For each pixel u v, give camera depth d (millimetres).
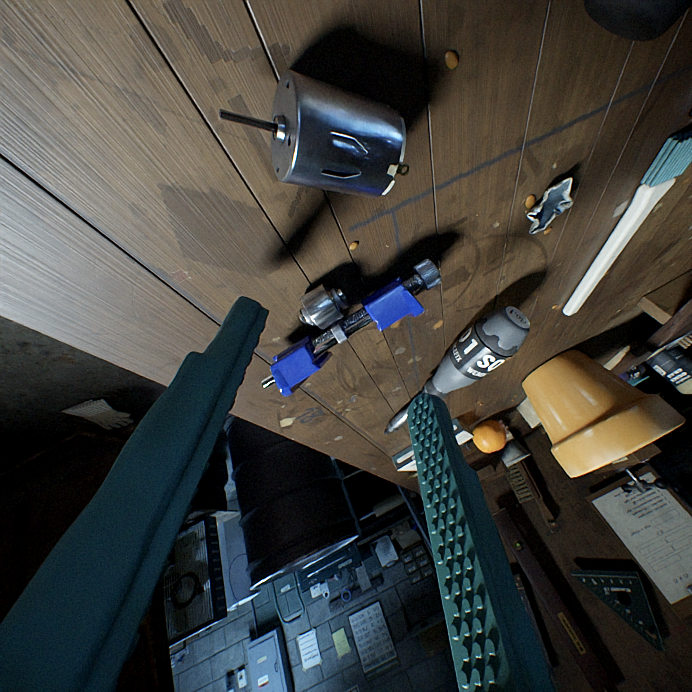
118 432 1526
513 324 192
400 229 133
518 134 121
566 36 100
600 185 167
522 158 131
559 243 196
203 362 73
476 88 101
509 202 148
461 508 95
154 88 71
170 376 145
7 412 1178
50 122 69
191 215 95
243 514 1656
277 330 151
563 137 131
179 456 56
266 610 3394
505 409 555
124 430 1535
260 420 213
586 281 246
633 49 113
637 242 242
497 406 506
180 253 103
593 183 163
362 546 3154
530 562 914
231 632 3383
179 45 68
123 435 1543
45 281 93
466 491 100
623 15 82
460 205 137
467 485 103
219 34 69
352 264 138
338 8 73
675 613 832
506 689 66
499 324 196
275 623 3313
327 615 3223
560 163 142
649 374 3190
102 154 76
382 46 82
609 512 940
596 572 883
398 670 2874
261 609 3411
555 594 870
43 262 89
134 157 79
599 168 156
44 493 1521
